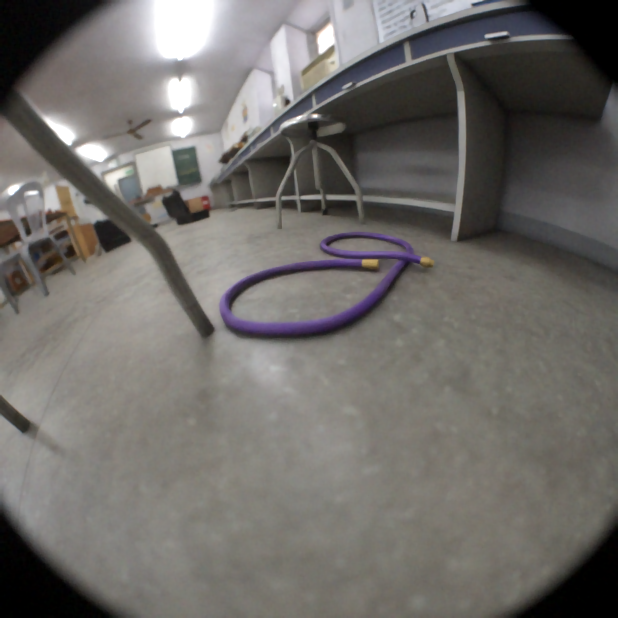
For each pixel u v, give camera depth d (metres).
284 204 2.324
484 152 0.468
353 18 0.590
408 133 0.931
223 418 0.171
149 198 3.287
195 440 0.149
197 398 0.190
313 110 0.760
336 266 0.440
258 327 0.263
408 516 0.088
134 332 0.306
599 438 0.064
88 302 0.485
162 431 0.154
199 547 0.072
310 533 0.087
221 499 0.107
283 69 1.417
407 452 0.130
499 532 0.056
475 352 0.203
